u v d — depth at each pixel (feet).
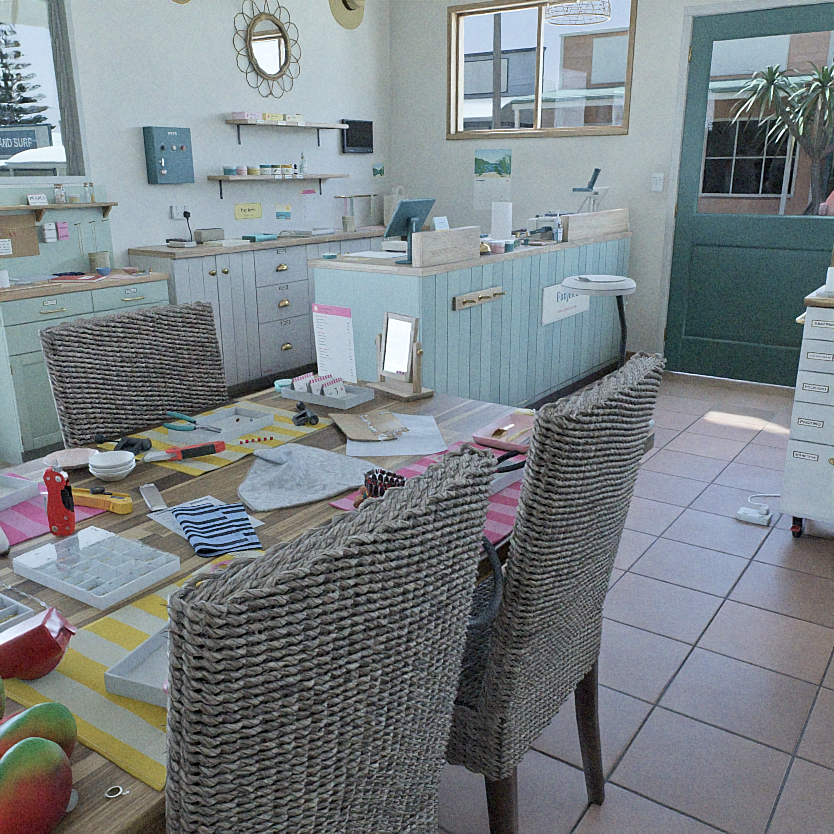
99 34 13.853
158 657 3.307
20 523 4.591
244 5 16.241
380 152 20.451
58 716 2.614
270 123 16.477
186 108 15.519
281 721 2.517
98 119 14.088
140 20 14.434
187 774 2.364
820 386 9.201
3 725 2.588
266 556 2.407
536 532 4.021
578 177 18.158
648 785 6.053
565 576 4.366
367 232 18.477
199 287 14.904
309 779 2.751
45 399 12.557
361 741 2.964
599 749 5.829
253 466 5.411
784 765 6.252
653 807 5.847
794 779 6.112
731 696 7.058
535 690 4.708
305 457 5.491
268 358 16.658
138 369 6.406
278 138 17.564
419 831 3.857
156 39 14.755
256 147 17.099
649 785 6.053
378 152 20.387
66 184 13.806
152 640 3.331
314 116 18.343
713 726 6.693
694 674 7.362
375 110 20.028
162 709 3.011
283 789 2.651
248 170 16.482
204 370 6.893
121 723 2.936
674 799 5.920
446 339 12.115
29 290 12.108
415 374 6.934
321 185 18.899
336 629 2.597
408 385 7.242
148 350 6.475
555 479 3.893
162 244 15.580
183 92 15.406
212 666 2.213
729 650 7.723
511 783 4.631
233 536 4.402
